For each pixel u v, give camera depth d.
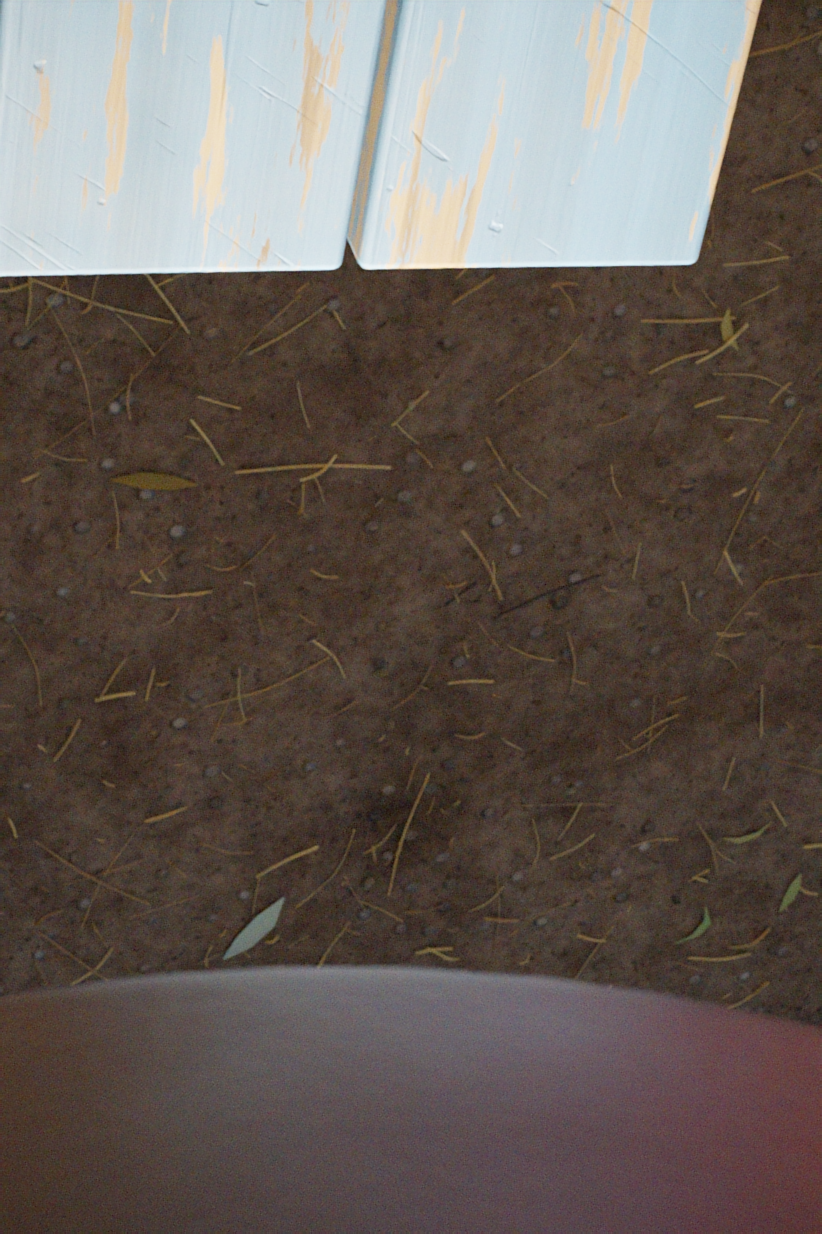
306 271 1.693
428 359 1.755
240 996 0.062
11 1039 0.061
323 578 1.840
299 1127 0.054
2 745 1.856
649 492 1.866
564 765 2.001
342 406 1.760
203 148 1.086
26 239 1.091
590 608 1.916
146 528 1.779
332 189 1.113
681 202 1.159
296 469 1.781
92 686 1.845
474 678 1.928
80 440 1.726
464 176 1.125
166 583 1.809
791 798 2.083
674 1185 0.053
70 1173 0.053
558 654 1.935
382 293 1.716
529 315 1.754
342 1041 0.059
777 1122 0.057
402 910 2.049
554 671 1.943
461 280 1.725
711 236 1.753
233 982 0.063
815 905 2.162
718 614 1.950
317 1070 0.057
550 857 2.055
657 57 1.113
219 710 1.886
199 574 1.812
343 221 1.123
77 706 1.852
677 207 1.160
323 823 1.975
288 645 1.867
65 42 1.044
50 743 1.866
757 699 2.010
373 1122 0.055
